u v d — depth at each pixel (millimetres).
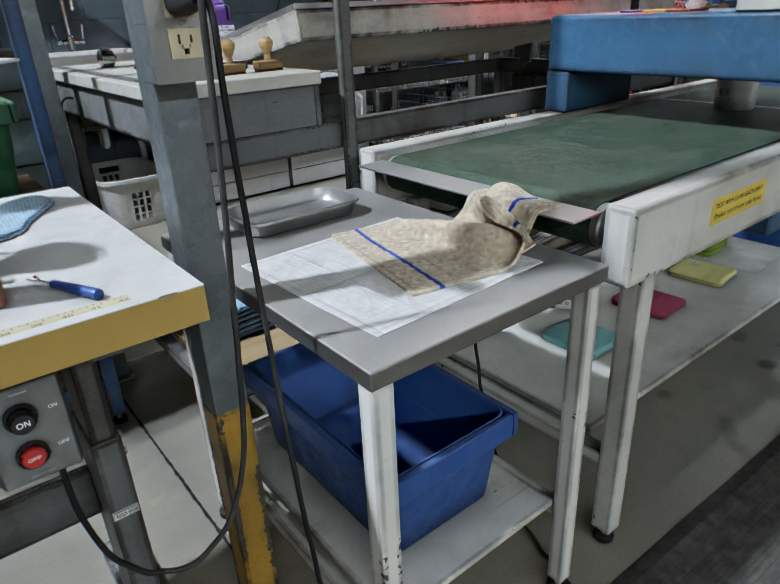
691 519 1295
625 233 889
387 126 1501
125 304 585
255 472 932
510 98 1740
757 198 1116
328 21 1399
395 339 717
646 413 1638
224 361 840
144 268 668
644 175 1081
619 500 1215
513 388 1386
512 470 1170
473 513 1059
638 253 904
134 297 599
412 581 939
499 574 1196
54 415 595
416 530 987
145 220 3296
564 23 1569
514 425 1026
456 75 2722
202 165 739
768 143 1269
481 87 3489
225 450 885
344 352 695
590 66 1547
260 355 1568
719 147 1253
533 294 812
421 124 1566
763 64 1247
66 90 1699
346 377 1346
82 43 3456
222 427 870
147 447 1597
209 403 867
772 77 1242
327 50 1635
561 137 1411
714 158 1171
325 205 1210
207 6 569
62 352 555
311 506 1090
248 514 948
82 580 1225
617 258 911
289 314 788
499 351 1523
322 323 762
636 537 1264
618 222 893
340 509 1081
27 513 940
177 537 1316
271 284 878
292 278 892
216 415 859
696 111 1649
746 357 1869
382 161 1296
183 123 710
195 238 761
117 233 782
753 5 1231
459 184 1105
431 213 1148
